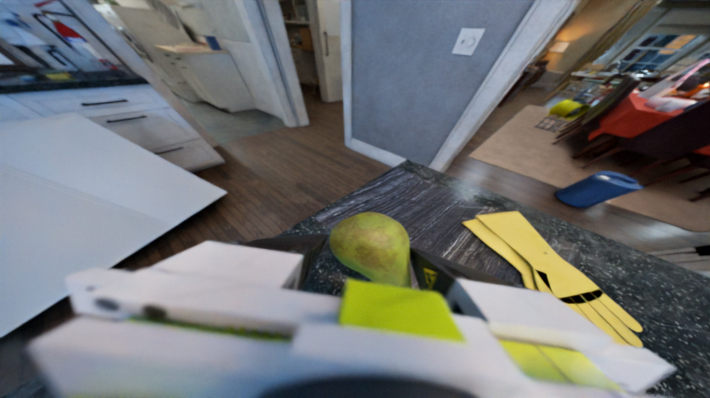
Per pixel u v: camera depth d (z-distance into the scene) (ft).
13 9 2.913
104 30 3.548
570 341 0.178
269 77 6.256
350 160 6.288
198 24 7.508
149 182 3.020
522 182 5.852
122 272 0.188
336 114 9.815
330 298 0.165
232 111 9.155
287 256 0.224
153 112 3.649
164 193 3.132
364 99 4.900
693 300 0.764
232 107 9.032
